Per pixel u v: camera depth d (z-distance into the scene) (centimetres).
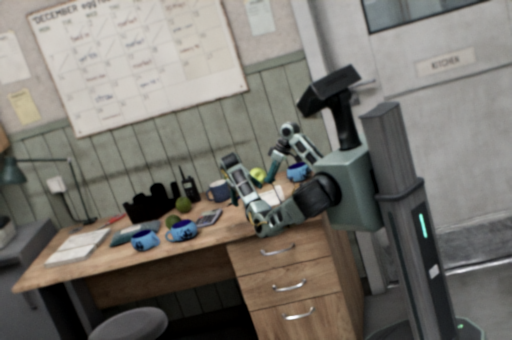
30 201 428.5
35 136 411.9
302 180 385.7
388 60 387.1
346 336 372.7
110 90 396.6
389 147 275.3
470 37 379.2
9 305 413.4
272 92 391.2
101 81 395.0
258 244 355.5
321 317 369.3
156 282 425.1
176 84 392.5
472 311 391.3
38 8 382.9
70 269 374.0
